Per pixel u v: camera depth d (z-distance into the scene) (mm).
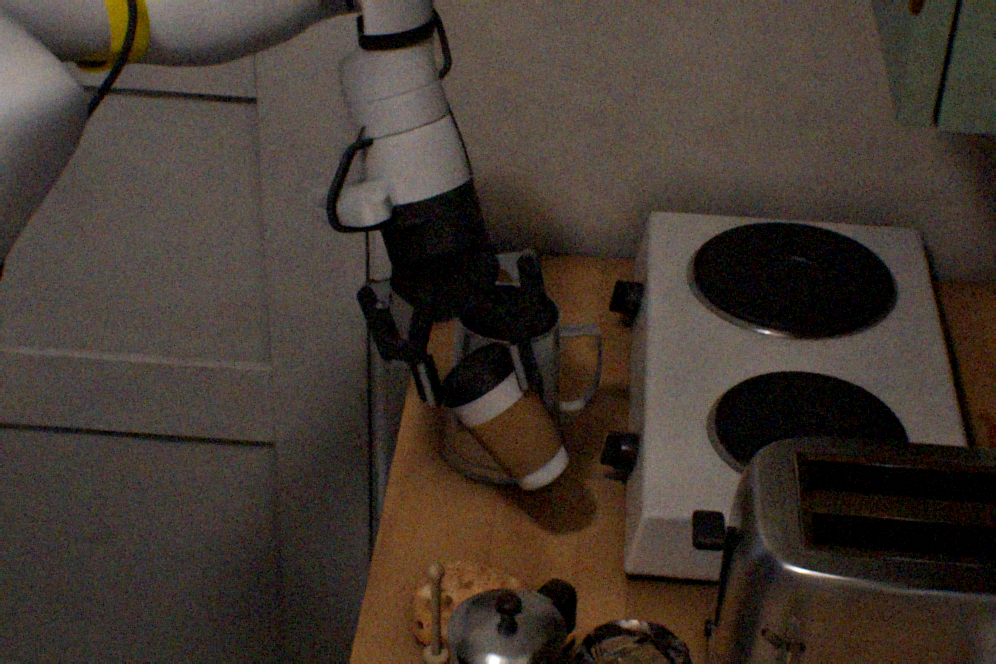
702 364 1505
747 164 1716
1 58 978
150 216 1827
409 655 1315
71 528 2084
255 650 2174
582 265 1769
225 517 2055
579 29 1650
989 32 880
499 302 1302
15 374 1942
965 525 1165
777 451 1223
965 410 1587
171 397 1943
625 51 1659
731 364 1506
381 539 1420
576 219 1768
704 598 1375
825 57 1646
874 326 1559
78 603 2152
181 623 2158
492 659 1105
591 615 1355
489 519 1444
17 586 2144
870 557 1136
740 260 1626
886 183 1716
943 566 1130
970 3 873
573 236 1779
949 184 1711
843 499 1181
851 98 1668
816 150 1702
